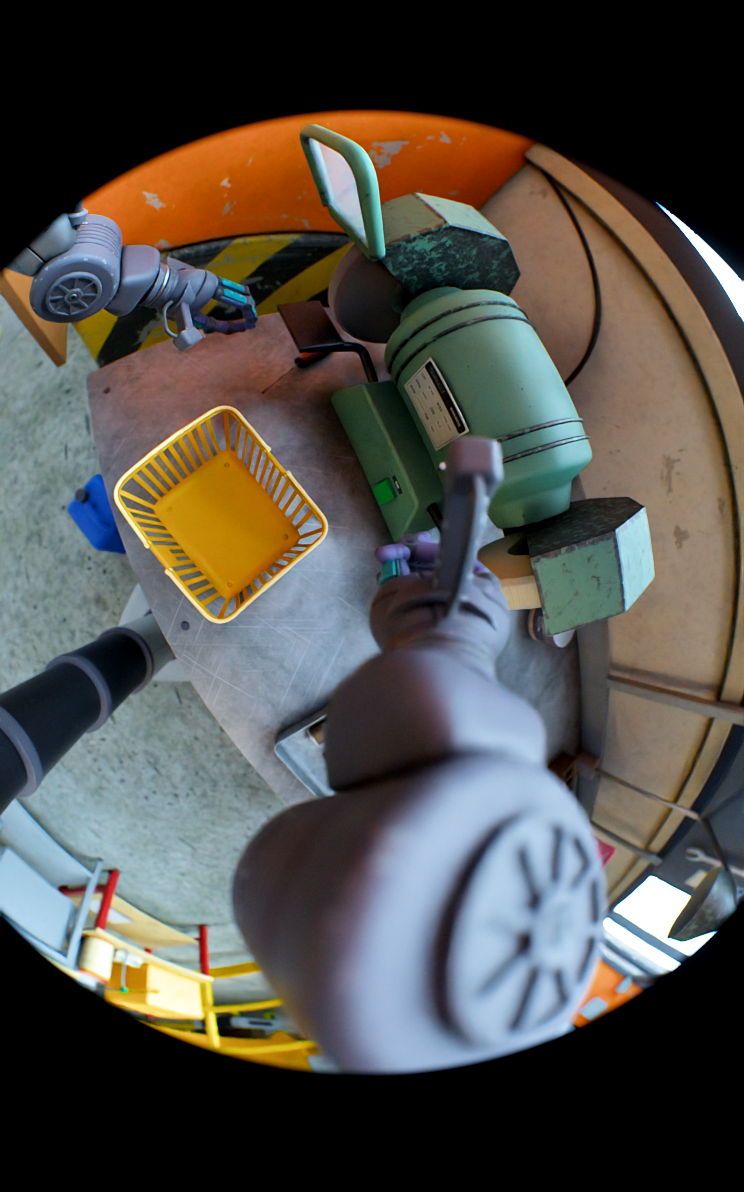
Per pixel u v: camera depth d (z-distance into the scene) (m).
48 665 0.256
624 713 0.526
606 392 0.305
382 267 0.146
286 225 0.199
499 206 0.164
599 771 0.564
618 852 0.582
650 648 0.424
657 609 0.388
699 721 0.315
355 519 0.347
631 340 0.208
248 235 0.200
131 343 0.301
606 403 0.318
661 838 0.367
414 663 0.054
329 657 0.345
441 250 0.119
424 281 0.160
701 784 0.273
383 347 0.344
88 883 0.539
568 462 0.169
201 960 0.642
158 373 0.235
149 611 0.748
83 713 0.244
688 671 0.340
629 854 0.523
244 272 0.278
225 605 0.262
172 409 0.251
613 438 0.343
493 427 0.176
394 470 0.285
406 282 0.158
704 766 0.274
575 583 0.166
